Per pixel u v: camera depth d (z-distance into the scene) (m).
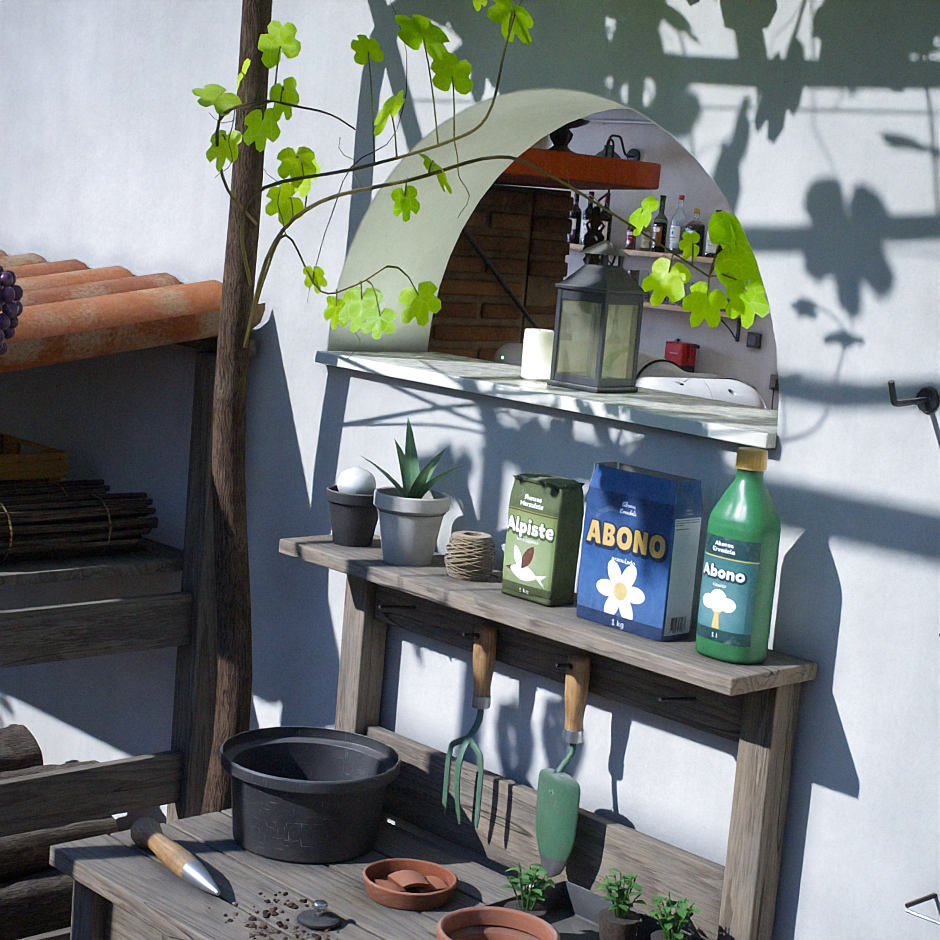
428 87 2.684
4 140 3.587
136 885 2.383
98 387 3.371
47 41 3.456
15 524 2.899
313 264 2.896
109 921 2.492
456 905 2.409
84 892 2.490
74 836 3.112
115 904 2.480
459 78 2.008
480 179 2.875
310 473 2.922
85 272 3.221
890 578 2.134
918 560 2.105
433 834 2.738
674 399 2.566
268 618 3.018
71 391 3.441
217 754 2.865
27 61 3.512
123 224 3.290
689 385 2.851
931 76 2.069
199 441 3.019
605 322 2.548
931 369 2.083
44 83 3.470
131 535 3.052
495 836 2.580
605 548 2.291
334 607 2.890
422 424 2.721
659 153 9.875
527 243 3.596
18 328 2.760
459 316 3.492
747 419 2.377
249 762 2.654
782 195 2.226
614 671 2.402
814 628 2.216
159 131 3.195
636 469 2.319
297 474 2.946
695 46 2.316
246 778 2.492
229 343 2.771
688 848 2.375
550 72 2.502
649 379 2.843
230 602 2.833
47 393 3.505
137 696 3.315
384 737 2.748
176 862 2.413
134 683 3.321
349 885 2.448
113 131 3.302
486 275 3.532
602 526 2.294
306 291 2.911
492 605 2.366
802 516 2.222
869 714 2.162
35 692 3.581
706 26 2.302
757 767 2.210
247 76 2.689
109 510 3.019
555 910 2.404
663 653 2.176
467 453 2.652
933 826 2.104
